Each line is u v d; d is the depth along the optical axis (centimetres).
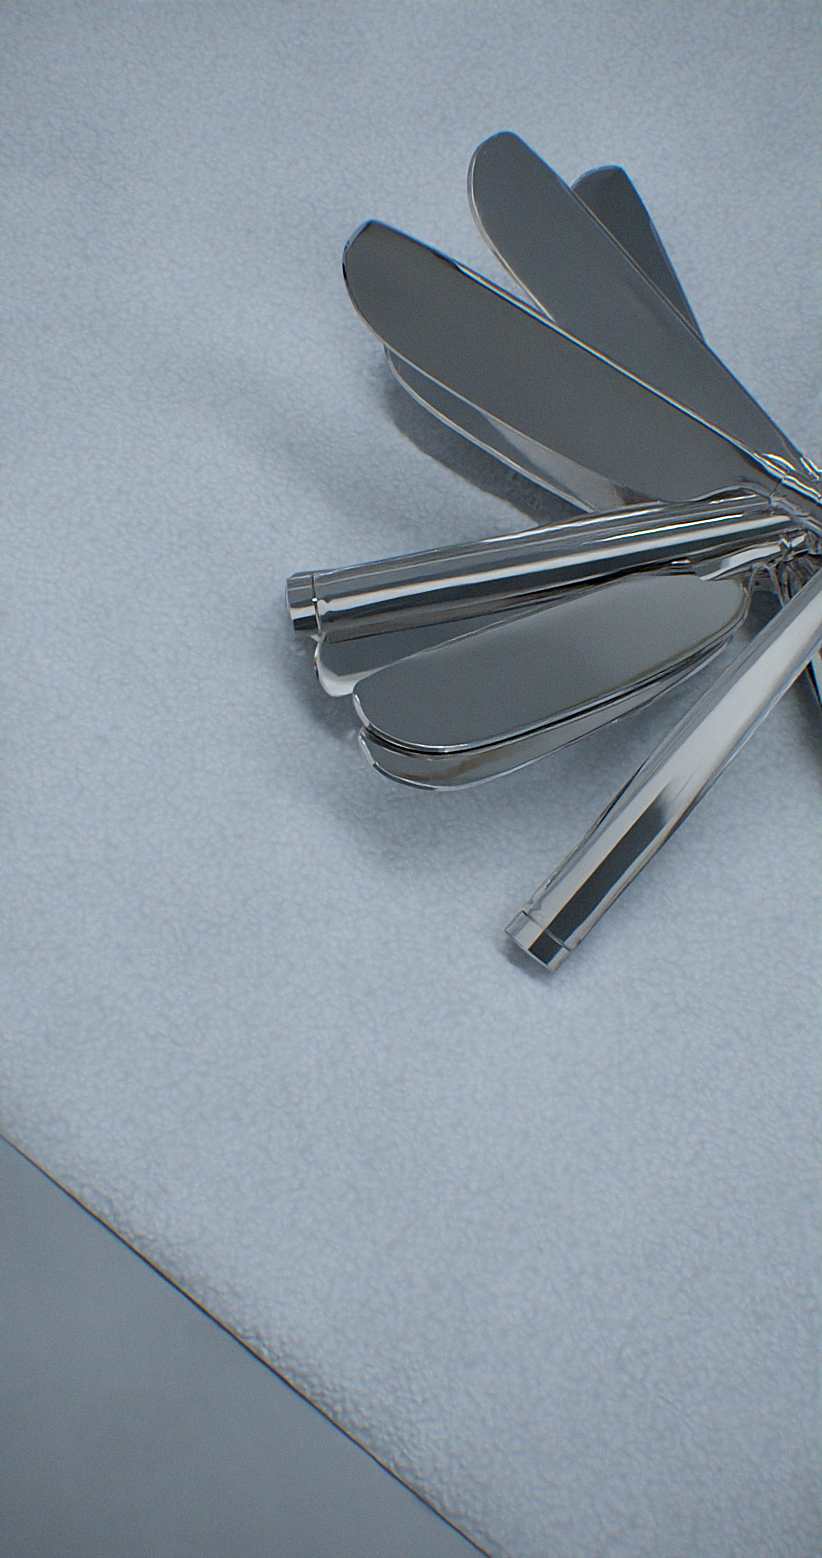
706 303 52.0
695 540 45.6
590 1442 41.7
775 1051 44.8
